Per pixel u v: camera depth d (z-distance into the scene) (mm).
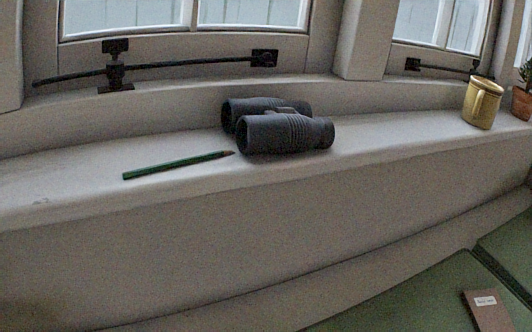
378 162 511
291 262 717
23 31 328
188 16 443
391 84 611
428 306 635
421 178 791
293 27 528
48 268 451
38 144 379
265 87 497
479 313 606
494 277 724
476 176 957
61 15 353
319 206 662
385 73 653
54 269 458
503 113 823
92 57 401
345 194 680
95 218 453
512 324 575
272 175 426
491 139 671
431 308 631
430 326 593
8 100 328
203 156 404
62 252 452
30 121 359
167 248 543
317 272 770
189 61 449
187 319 623
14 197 301
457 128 631
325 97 557
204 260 596
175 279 588
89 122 402
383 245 871
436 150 574
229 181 400
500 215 1055
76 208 324
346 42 539
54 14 342
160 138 440
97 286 514
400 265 814
